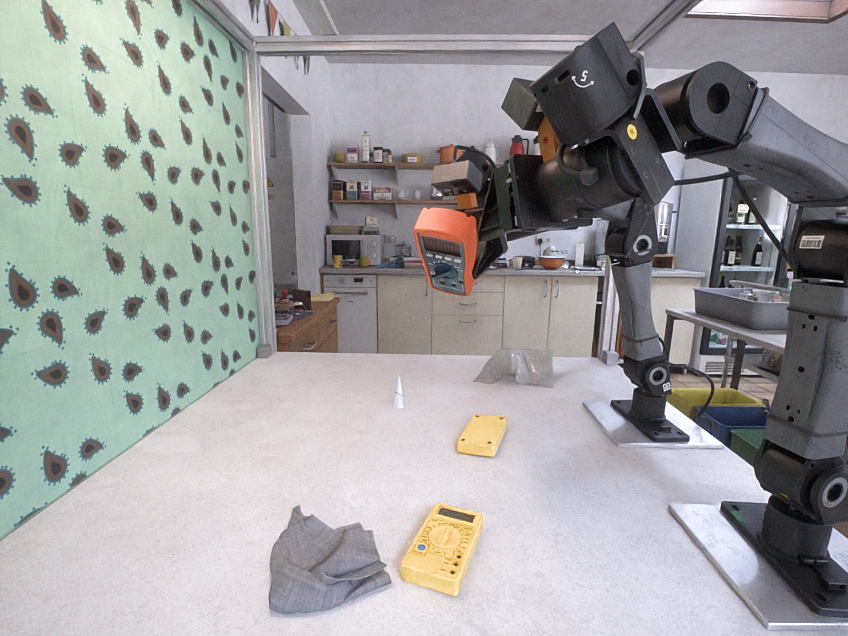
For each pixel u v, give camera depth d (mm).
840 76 3758
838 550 533
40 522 585
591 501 651
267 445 811
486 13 2846
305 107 3048
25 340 583
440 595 479
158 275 869
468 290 670
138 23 789
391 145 3883
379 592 483
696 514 606
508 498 657
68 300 653
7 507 558
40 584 481
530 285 3562
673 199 3982
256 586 488
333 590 460
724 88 352
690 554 542
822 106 3810
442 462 759
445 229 561
